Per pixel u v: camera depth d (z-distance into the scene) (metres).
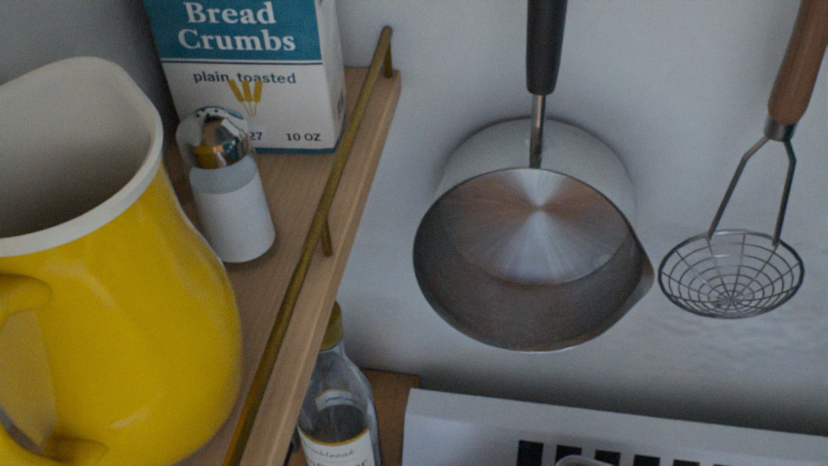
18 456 0.285
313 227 0.436
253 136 0.517
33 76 0.332
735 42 0.525
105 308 0.305
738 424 0.806
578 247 0.624
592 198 0.601
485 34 0.552
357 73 0.580
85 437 0.336
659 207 0.631
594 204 0.603
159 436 0.349
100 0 0.442
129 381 0.324
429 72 0.580
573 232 0.618
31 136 0.339
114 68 0.332
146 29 0.494
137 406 0.331
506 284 0.646
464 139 0.616
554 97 0.577
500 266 0.644
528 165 0.522
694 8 0.514
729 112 0.562
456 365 0.814
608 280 0.604
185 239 0.334
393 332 0.793
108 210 0.280
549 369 0.793
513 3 0.533
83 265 0.290
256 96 0.495
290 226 0.484
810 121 0.556
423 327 0.780
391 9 0.550
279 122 0.508
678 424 0.709
